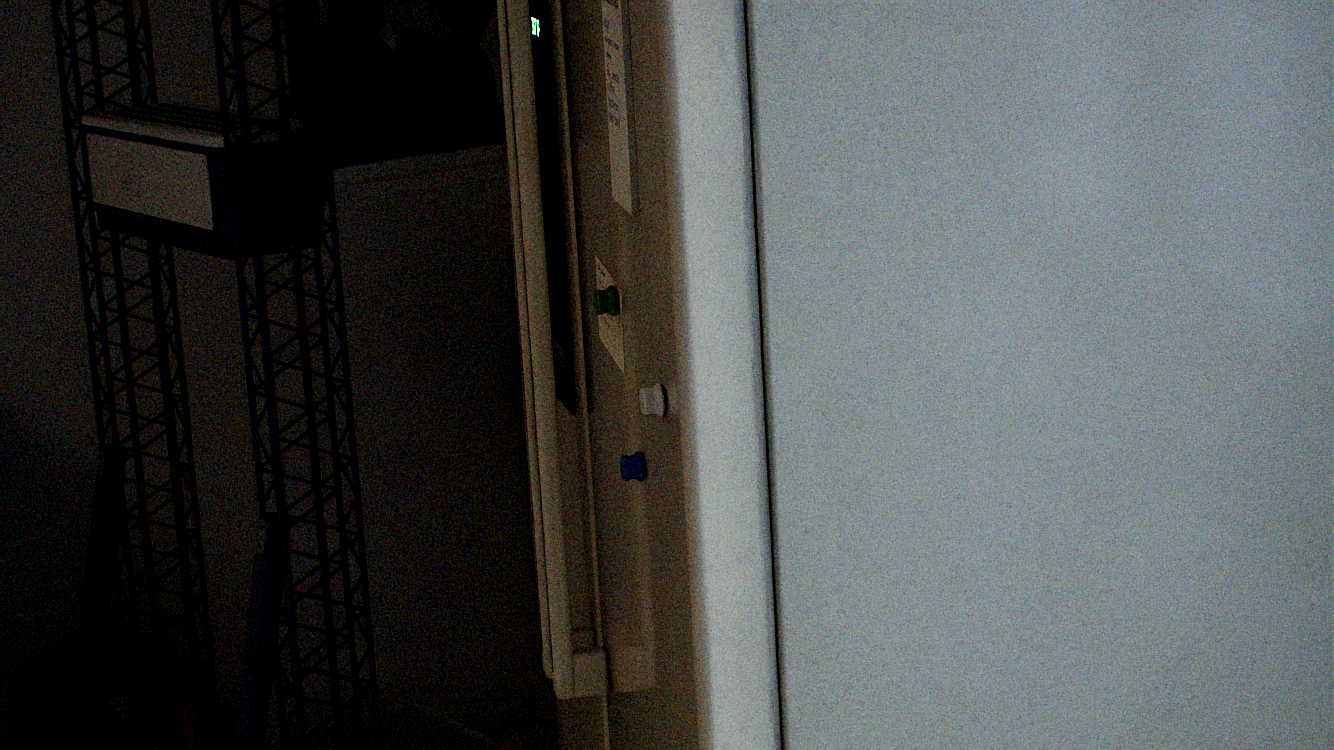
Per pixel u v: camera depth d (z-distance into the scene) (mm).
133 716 3937
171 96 4275
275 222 3390
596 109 2508
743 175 2207
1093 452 2325
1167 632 2377
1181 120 2276
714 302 2225
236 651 4493
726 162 2202
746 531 2275
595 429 2709
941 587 2323
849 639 2316
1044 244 2274
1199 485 2352
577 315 2754
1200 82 2272
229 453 4418
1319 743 2432
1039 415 2307
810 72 2200
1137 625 2369
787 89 2199
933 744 2353
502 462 4517
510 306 4232
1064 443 2317
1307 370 2350
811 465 2274
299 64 3360
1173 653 2382
